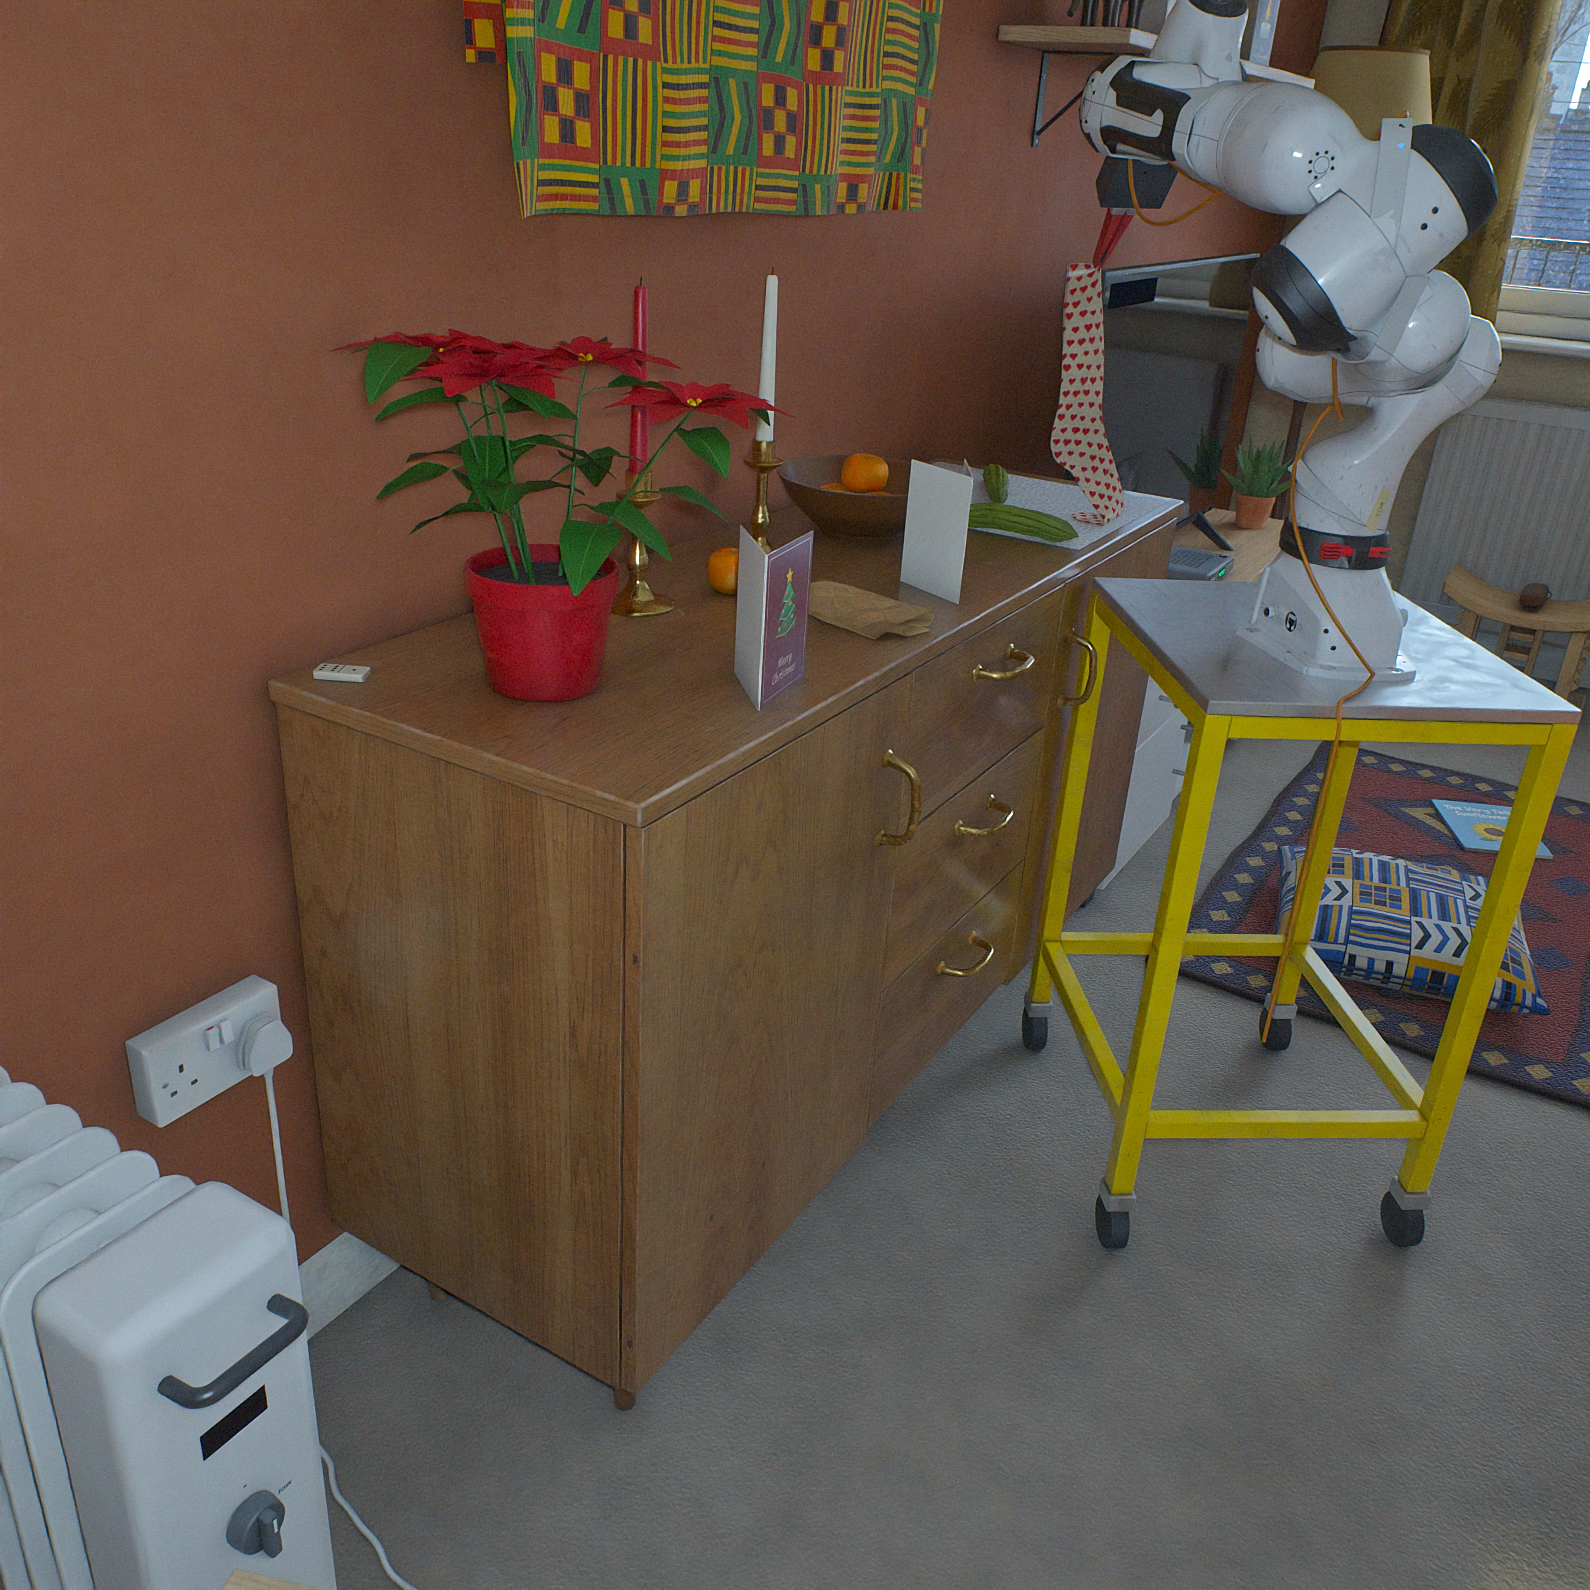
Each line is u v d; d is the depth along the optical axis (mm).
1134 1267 1790
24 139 1003
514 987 1270
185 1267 863
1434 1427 1589
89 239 1062
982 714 1706
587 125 1358
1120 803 2393
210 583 1237
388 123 1267
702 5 1459
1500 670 1641
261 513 1263
